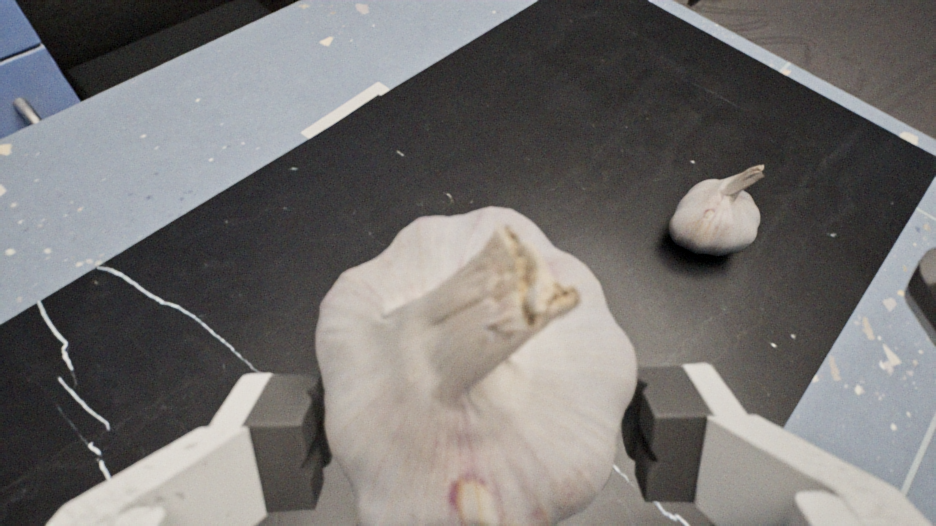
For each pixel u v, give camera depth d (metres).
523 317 0.051
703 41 0.542
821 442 0.334
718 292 0.385
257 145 0.426
